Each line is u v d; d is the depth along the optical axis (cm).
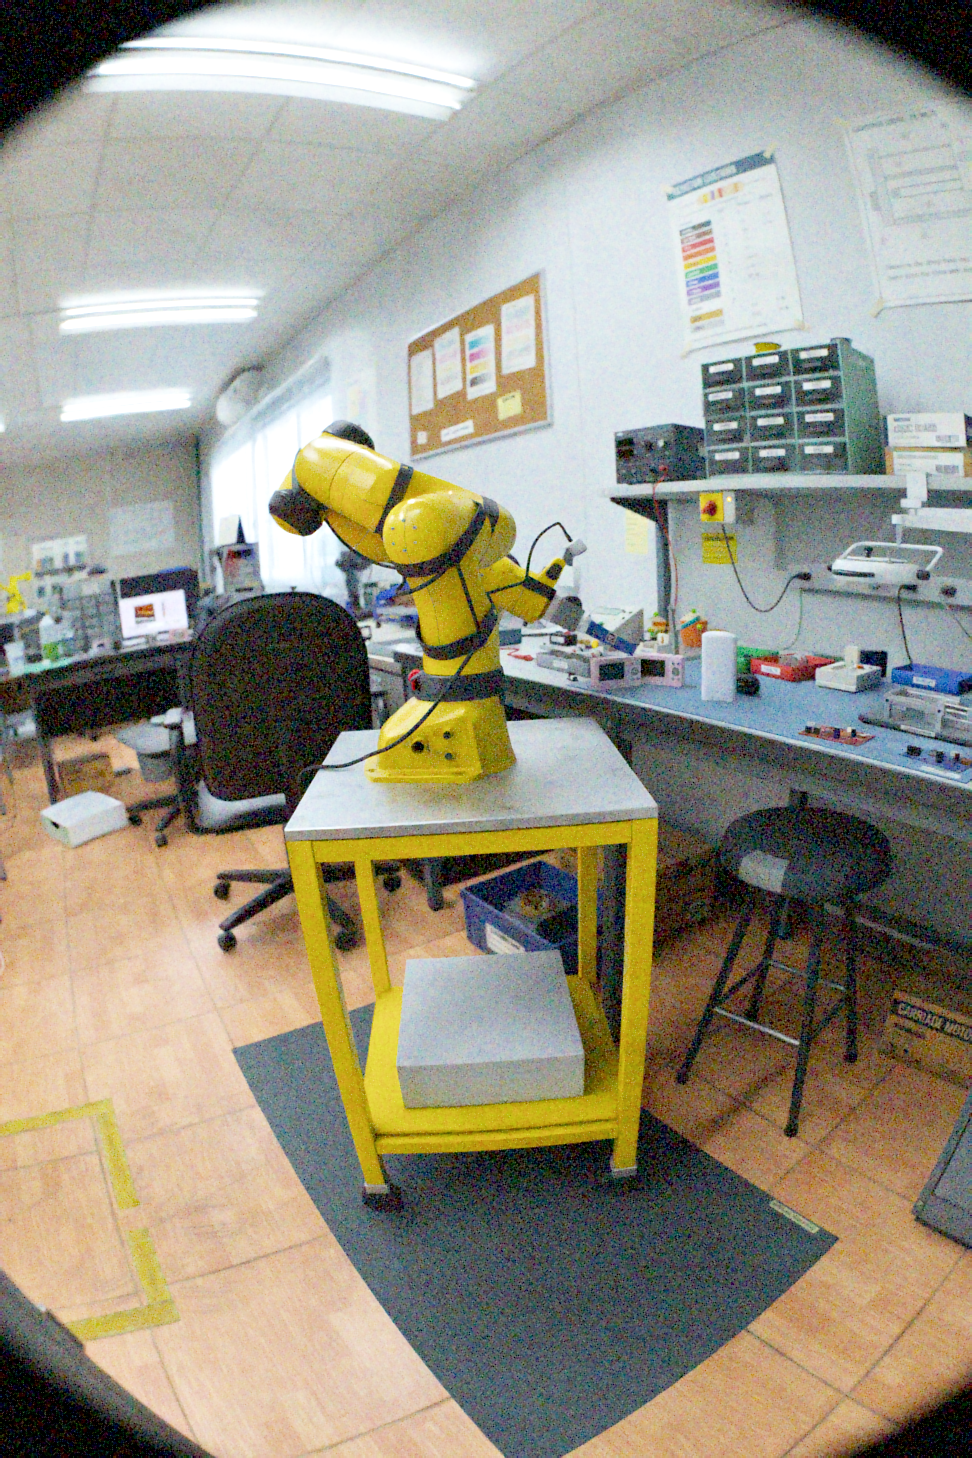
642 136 164.0
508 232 229.3
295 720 172.9
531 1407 64.8
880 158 109.1
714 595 196.2
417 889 229.4
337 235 276.4
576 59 141.7
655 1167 112.4
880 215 117.1
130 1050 143.7
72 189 166.3
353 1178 112.0
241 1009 164.4
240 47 109.6
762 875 110.0
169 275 281.2
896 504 142.3
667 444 163.3
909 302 121.3
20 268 213.7
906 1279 75.3
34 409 455.3
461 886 230.5
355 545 123.1
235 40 105.3
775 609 179.6
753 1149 113.5
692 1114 125.5
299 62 123.7
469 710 97.6
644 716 118.9
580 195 194.0
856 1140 110.0
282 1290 85.0
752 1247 90.6
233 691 163.4
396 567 90.2
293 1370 69.3
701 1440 55.8
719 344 171.0
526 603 124.6
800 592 170.3
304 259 300.1
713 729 106.7
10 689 447.8
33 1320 18.5
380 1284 88.2
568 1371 71.1
